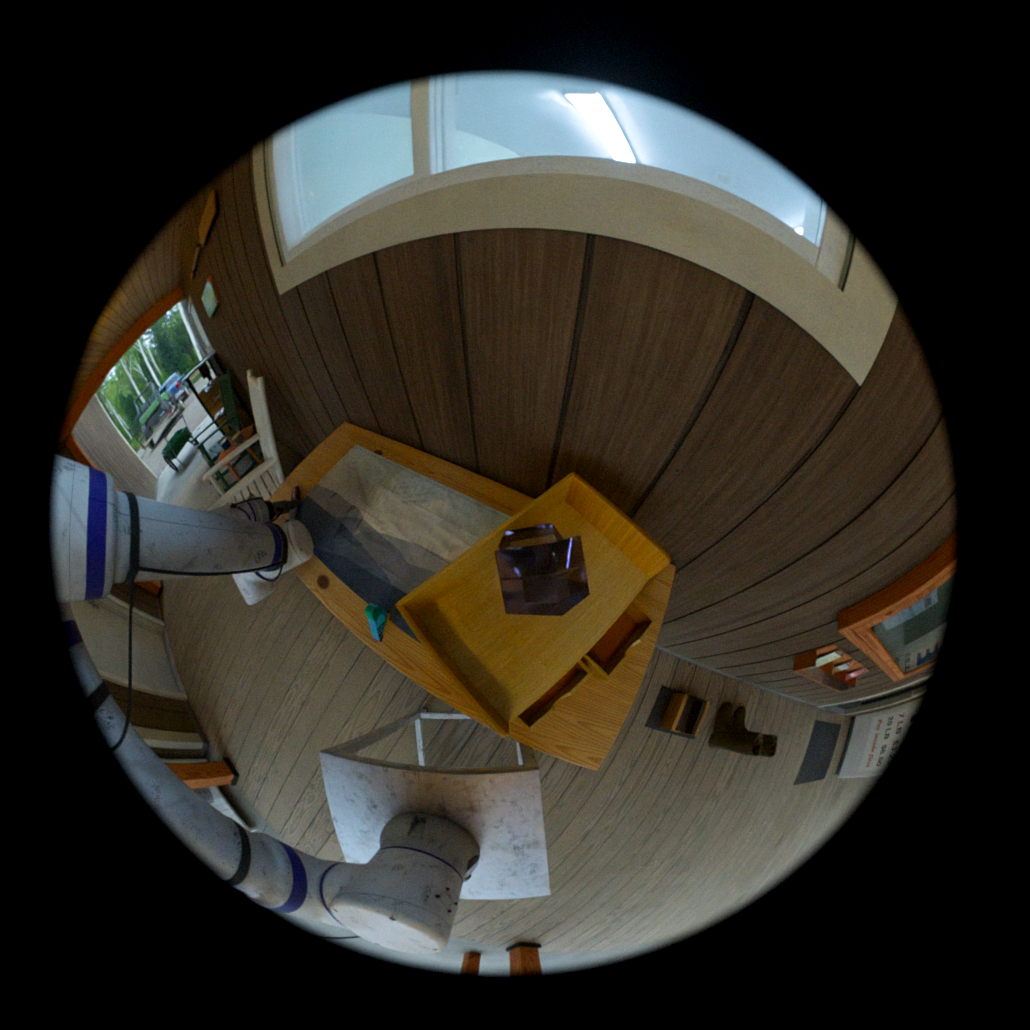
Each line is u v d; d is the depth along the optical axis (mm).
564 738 386
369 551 591
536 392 424
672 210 91
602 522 412
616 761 845
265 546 335
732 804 479
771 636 528
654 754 834
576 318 284
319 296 392
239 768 533
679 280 166
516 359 386
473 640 344
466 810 279
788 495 264
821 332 77
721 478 341
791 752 518
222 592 1207
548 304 281
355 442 800
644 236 140
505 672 321
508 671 321
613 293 226
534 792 304
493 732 962
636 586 381
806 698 647
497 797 298
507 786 312
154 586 955
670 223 108
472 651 335
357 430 835
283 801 518
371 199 164
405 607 306
